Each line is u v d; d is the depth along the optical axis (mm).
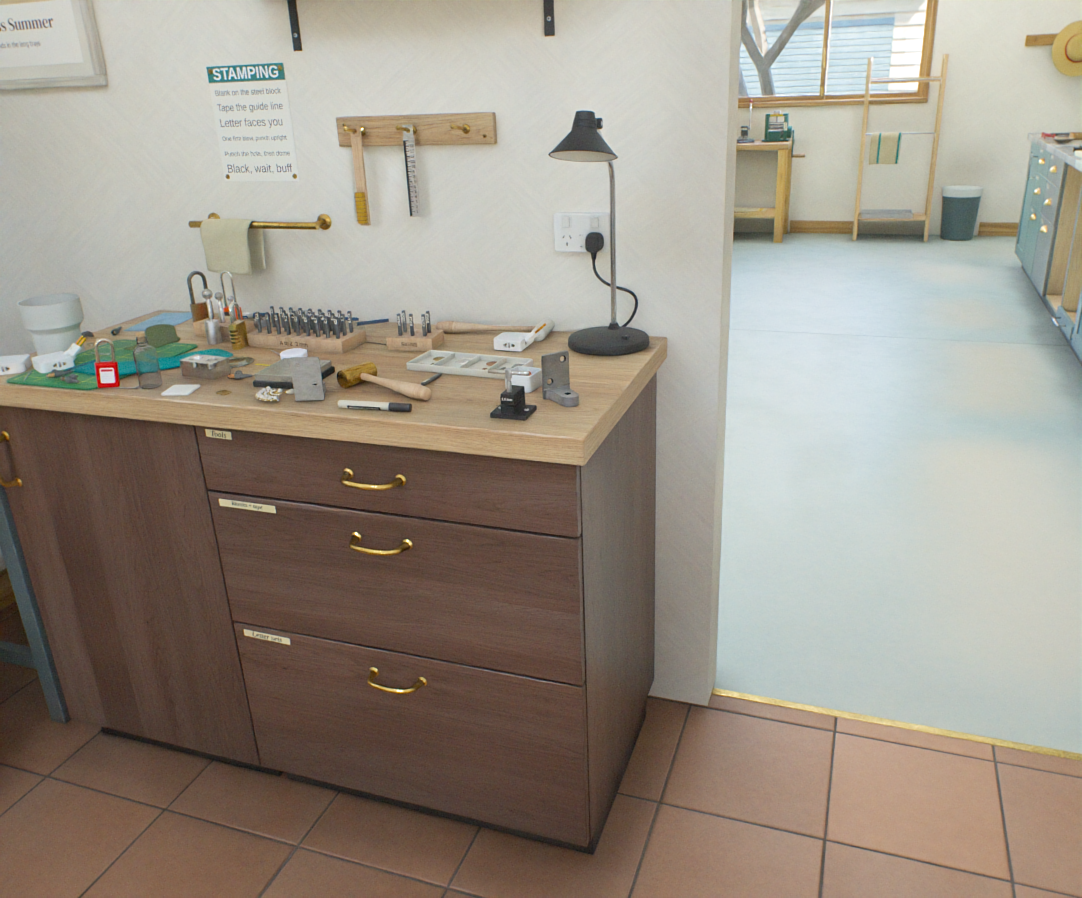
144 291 2284
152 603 1838
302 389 1536
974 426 3725
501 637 1561
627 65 1696
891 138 7348
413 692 1680
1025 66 7150
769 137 7577
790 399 4116
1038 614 2457
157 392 1626
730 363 4654
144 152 2132
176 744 1980
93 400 1648
